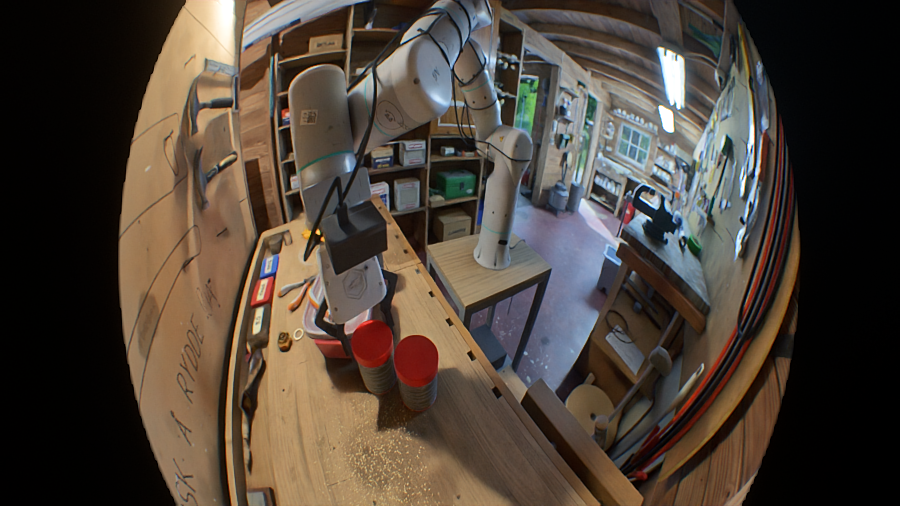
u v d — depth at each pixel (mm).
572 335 1620
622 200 4107
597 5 977
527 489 265
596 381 1226
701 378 277
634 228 746
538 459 303
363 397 357
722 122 452
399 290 585
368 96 249
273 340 385
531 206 3626
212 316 272
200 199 243
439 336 492
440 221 2343
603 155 4513
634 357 810
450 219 2369
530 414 406
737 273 222
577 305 1895
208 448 111
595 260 2570
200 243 246
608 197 4663
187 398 101
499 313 1747
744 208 206
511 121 2213
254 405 291
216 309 298
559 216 3498
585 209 4084
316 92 210
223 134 340
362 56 1361
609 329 951
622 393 1041
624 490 222
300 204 1577
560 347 1528
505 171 688
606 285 2043
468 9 335
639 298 1164
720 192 495
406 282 612
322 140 231
